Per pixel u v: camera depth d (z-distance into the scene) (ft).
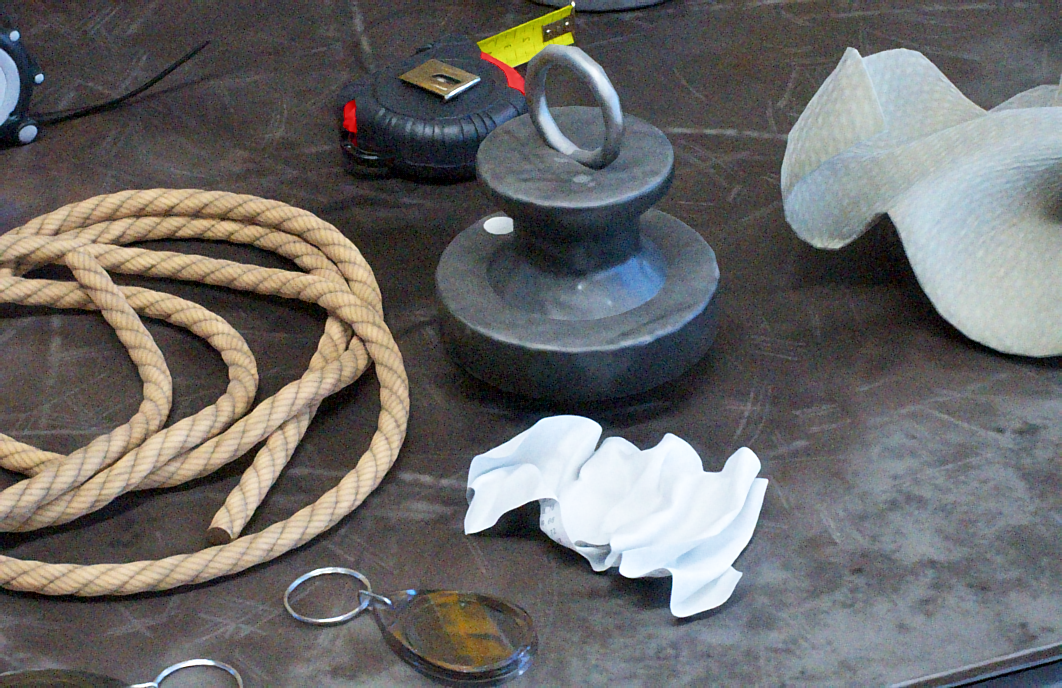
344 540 2.962
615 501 2.964
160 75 3.778
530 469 2.958
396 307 3.338
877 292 3.329
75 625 2.861
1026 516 2.957
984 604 2.838
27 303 3.330
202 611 2.872
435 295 3.358
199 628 2.850
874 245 3.417
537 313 3.082
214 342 3.243
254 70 3.853
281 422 3.068
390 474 3.058
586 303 3.074
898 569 2.890
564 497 2.938
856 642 2.795
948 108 3.546
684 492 2.918
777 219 3.476
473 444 3.099
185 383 3.220
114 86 3.827
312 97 3.783
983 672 2.771
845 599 2.852
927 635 2.801
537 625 2.834
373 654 2.805
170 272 3.382
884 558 2.905
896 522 2.955
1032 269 3.313
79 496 2.973
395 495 3.025
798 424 3.109
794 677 2.754
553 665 2.781
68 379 3.235
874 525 2.952
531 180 3.023
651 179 3.018
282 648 2.818
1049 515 2.957
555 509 2.889
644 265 3.115
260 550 2.906
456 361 3.131
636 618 2.837
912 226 3.193
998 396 3.141
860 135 3.165
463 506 3.004
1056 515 2.957
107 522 3.004
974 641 2.791
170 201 3.450
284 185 3.589
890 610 2.835
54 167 3.647
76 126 3.736
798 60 3.822
